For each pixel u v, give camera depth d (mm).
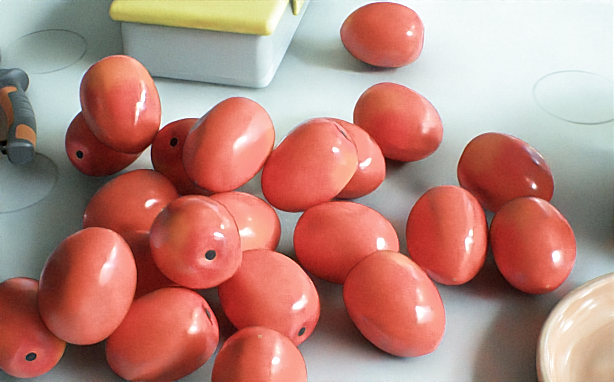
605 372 608
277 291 611
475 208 663
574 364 615
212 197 667
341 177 674
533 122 811
